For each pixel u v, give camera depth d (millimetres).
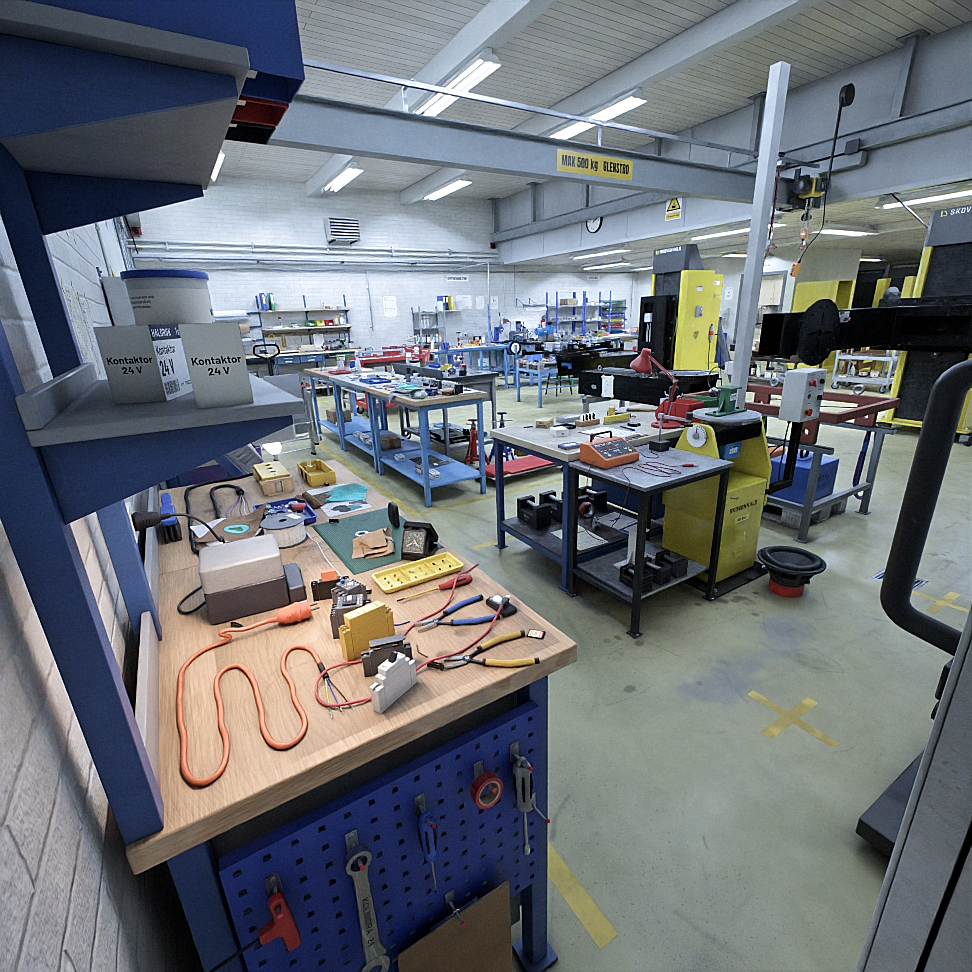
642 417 3340
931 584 2763
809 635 2378
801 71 5905
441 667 877
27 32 401
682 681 2117
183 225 8982
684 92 6338
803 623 2469
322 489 1840
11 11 384
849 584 2792
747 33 4547
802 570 2574
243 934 721
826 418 3055
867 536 3348
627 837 1503
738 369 2998
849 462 4882
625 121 7231
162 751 736
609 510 3427
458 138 3817
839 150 5944
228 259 9374
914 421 5722
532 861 1054
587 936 1271
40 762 483
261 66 506
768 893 1349
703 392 3951
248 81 557
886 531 3409
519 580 2962
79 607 515
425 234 11268
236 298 9692
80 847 531
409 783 813
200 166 752
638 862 1434
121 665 904
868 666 2165
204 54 447
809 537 3364
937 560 3011
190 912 691
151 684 803
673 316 7506
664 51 5130
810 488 3194
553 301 13533
